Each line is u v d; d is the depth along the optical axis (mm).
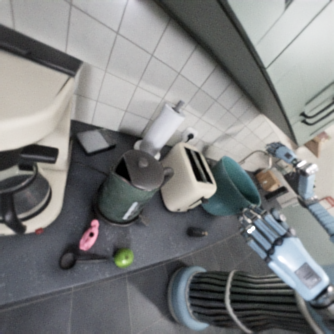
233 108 725
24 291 197
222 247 1737
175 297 893
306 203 687
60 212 316
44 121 122
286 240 221
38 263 232
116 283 883
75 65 201
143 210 450
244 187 709
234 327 636
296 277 199
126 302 837
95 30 327
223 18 180
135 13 320
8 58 130
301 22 174
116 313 767
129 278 951
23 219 237
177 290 915
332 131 1437
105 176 468
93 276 273
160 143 593
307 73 270
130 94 523
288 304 479
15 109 101
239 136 969
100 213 362
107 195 320
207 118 744
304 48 211
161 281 1062
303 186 663
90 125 576
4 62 123
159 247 415
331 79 301
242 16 158
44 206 275
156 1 311
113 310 769
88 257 292
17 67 130
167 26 363
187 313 813
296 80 272
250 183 688
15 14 252
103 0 282
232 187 499
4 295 181
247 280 685
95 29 325
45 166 317
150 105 591
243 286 668
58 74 168
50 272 235
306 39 198
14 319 523
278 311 491
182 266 1260
